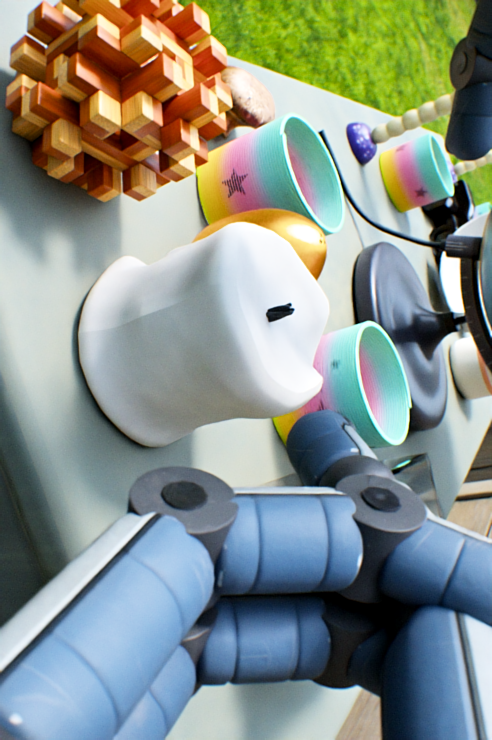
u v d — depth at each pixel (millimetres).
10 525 235
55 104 211
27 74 230
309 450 145
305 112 493
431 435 543
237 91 333
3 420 213
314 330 239
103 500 224
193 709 232
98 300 231
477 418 694
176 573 83
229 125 353
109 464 231
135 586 77
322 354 322
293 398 212
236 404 208
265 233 228
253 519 95
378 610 110
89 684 65
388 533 96
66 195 248
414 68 4889
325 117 529
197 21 225
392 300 479
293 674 107
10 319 212
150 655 74
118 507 229
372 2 4329
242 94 334
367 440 314
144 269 234
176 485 98
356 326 326
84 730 62
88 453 224
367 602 102
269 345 214
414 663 86
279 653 104
